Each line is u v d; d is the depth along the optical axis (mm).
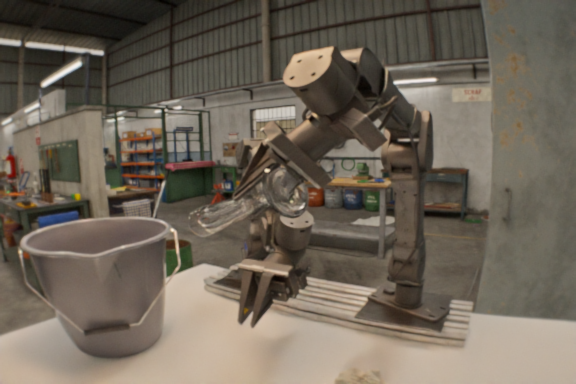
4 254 3147
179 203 7374
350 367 567
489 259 1439
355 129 344
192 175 7921
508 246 1402
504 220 1393
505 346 558
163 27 9240
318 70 349
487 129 4960
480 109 4972
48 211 2503
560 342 525
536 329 594
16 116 6836
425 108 5476
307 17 6665
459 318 643
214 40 8187
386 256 3460
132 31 10068
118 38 10381
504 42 1273
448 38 5244
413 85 5500
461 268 2948
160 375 538
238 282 903
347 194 6128
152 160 9151
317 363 587
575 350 490
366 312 704
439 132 5409
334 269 3156
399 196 640
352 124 346
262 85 6899
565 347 505
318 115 415
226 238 4385
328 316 749
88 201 2769
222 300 880
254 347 649
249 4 7429
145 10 8723
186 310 817
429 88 5381
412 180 602
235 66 7923
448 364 537
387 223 4958
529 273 1379
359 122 341
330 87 359
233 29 7806
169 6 8753
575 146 1234
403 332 652
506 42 1270
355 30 6170
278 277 573
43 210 2399
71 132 2820
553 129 1261
